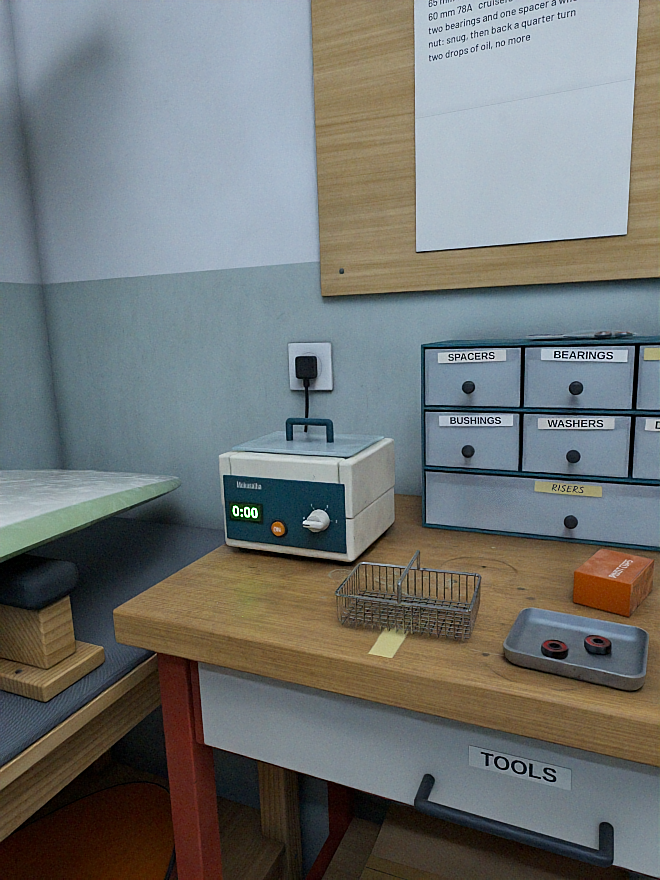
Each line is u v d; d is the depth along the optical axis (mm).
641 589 624
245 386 1169
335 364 1085
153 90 1135
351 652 557
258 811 1305
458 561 758
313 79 1009
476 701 505
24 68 1247
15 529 655
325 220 1030
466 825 519
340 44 967
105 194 1221
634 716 456
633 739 458
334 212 1021
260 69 1043
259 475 769
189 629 619
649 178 832
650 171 830
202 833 732
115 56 1154
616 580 604
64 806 1233
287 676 580
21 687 676
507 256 923
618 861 511
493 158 904
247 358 1156
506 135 892
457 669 523
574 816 520
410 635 583
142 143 1165
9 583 670
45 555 1115
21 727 627
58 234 1289
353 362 1070
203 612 646
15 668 697
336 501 728
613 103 831
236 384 1176
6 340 1261
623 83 822
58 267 1306
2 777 585
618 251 863
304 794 1292
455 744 554
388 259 998
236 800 1375
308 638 584
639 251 852
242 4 1035
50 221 1292
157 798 1238
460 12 887
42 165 1273
